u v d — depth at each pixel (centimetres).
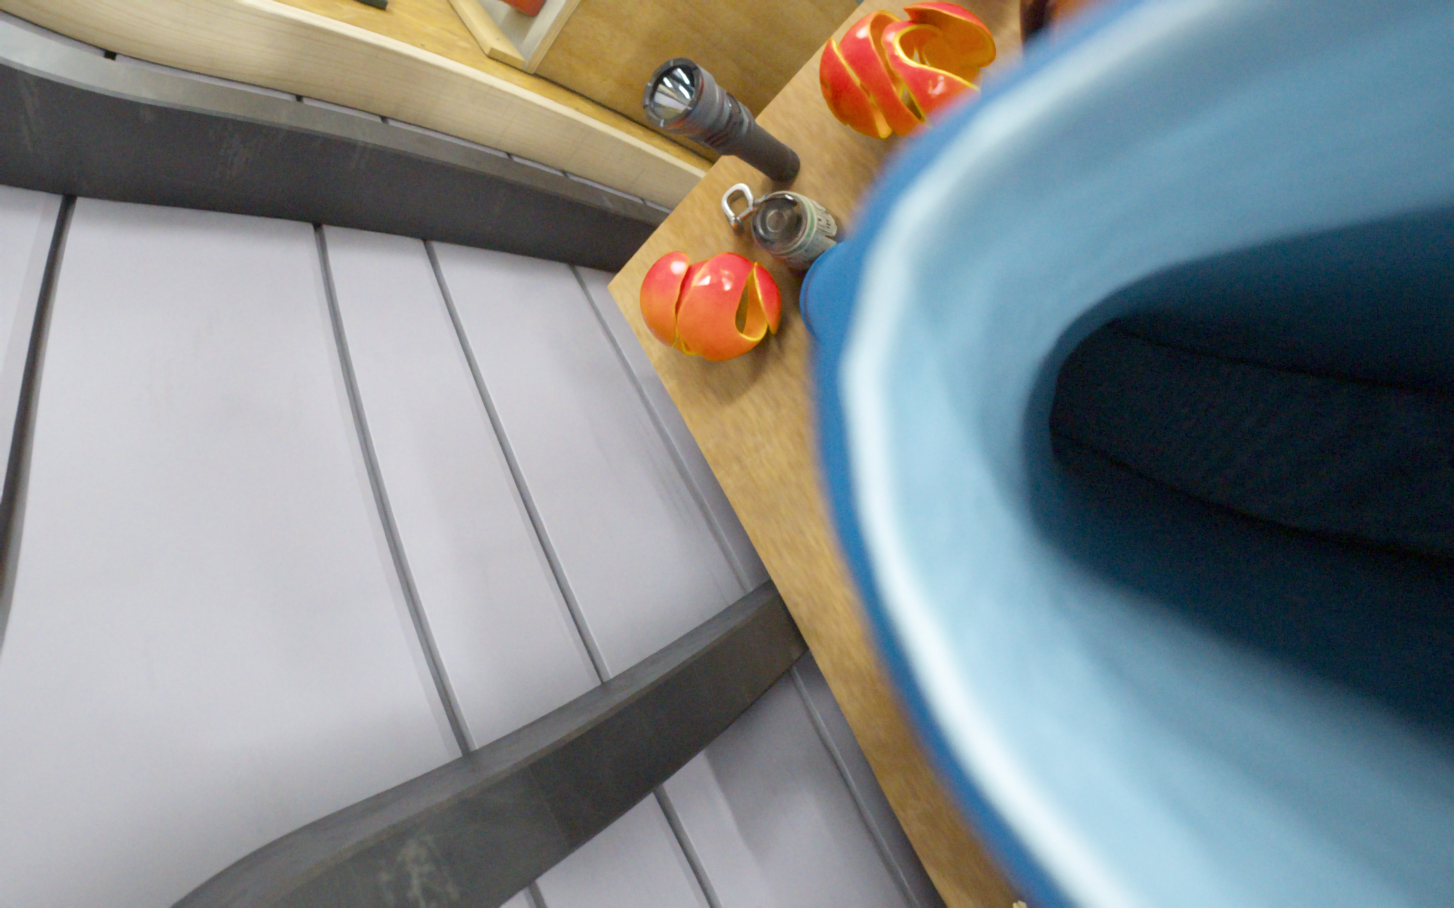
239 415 31.4
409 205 49.3
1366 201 5.4
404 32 62.9
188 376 30.5
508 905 22.3
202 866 17.3
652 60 89.1
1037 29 16.6
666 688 26.5
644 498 50.0
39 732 17.0
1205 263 7.5
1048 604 5.8
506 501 40.5
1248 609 10.3
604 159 89.9
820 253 32.0
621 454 52.0
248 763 20.4
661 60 89.8
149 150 31.8
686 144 112.6
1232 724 5.5
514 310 56.1
